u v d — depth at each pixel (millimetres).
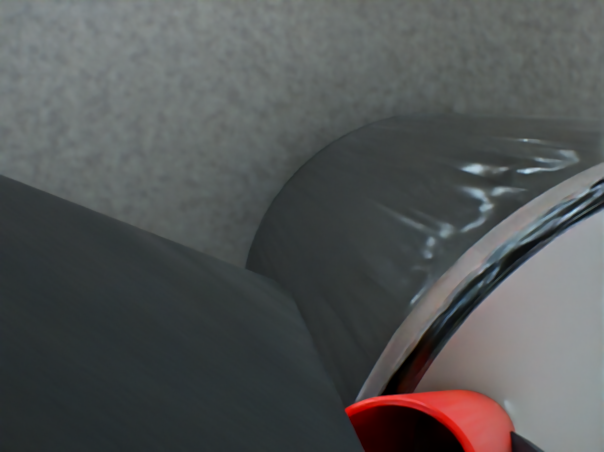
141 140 185
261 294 71
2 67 180
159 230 187
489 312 101
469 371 101
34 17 179
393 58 189
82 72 182
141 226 187
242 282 70
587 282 102
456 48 190
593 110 196
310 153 189
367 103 190
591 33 194
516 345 101
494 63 192
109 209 186
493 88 192
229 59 185
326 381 53
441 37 190
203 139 186
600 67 195
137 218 187
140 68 183
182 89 185
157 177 186
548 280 101
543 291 101
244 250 190
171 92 184
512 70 192
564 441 104
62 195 184
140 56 183
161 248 58
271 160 189
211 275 62
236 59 185
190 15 183
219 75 185
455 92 192
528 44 192
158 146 185
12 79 180
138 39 182
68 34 180
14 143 182
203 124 186
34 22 179
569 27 193
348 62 188
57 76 181
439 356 100
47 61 181
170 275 51
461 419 63
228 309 53
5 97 181
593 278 102
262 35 185
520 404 102
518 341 101
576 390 103
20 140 182
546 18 192
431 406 59
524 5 191
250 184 189
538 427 103
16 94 181
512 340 101
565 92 194
